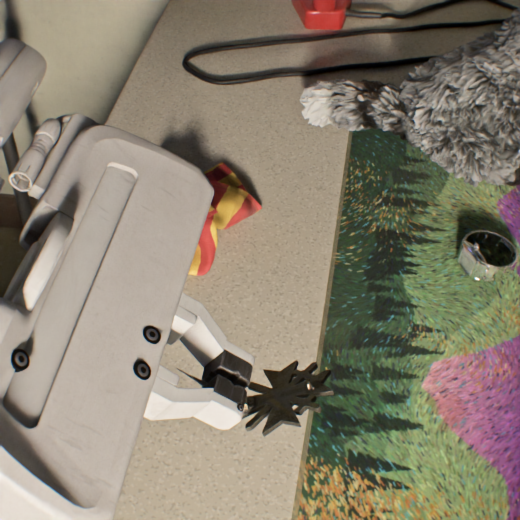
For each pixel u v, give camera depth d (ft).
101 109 5.252
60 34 4.865
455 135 2.683
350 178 2.761
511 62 2.494
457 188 2.729
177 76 3.199
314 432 2.076
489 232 2.504
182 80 3.179
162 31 3.450
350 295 2.399
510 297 2.391
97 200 1.196
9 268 5.864
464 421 2.093
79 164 1.200
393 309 2.361
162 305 1.153
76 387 1.007
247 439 2.065
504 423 2.085
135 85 3.159
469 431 2.071
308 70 3.190
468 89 2.579
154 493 1.954
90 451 0.970
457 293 2.403
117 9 4.684
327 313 2.352
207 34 3.426
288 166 2.808
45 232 1.145
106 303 1.101
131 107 3.056
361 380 2.189
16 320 0.975
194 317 1.209
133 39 4.825
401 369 2.213
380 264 2.485
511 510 1.906
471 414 2.108
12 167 4.462
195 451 2.040
